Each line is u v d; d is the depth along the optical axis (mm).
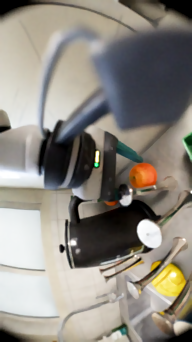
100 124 119
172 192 113
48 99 67
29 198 355
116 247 106
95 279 214
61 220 349
